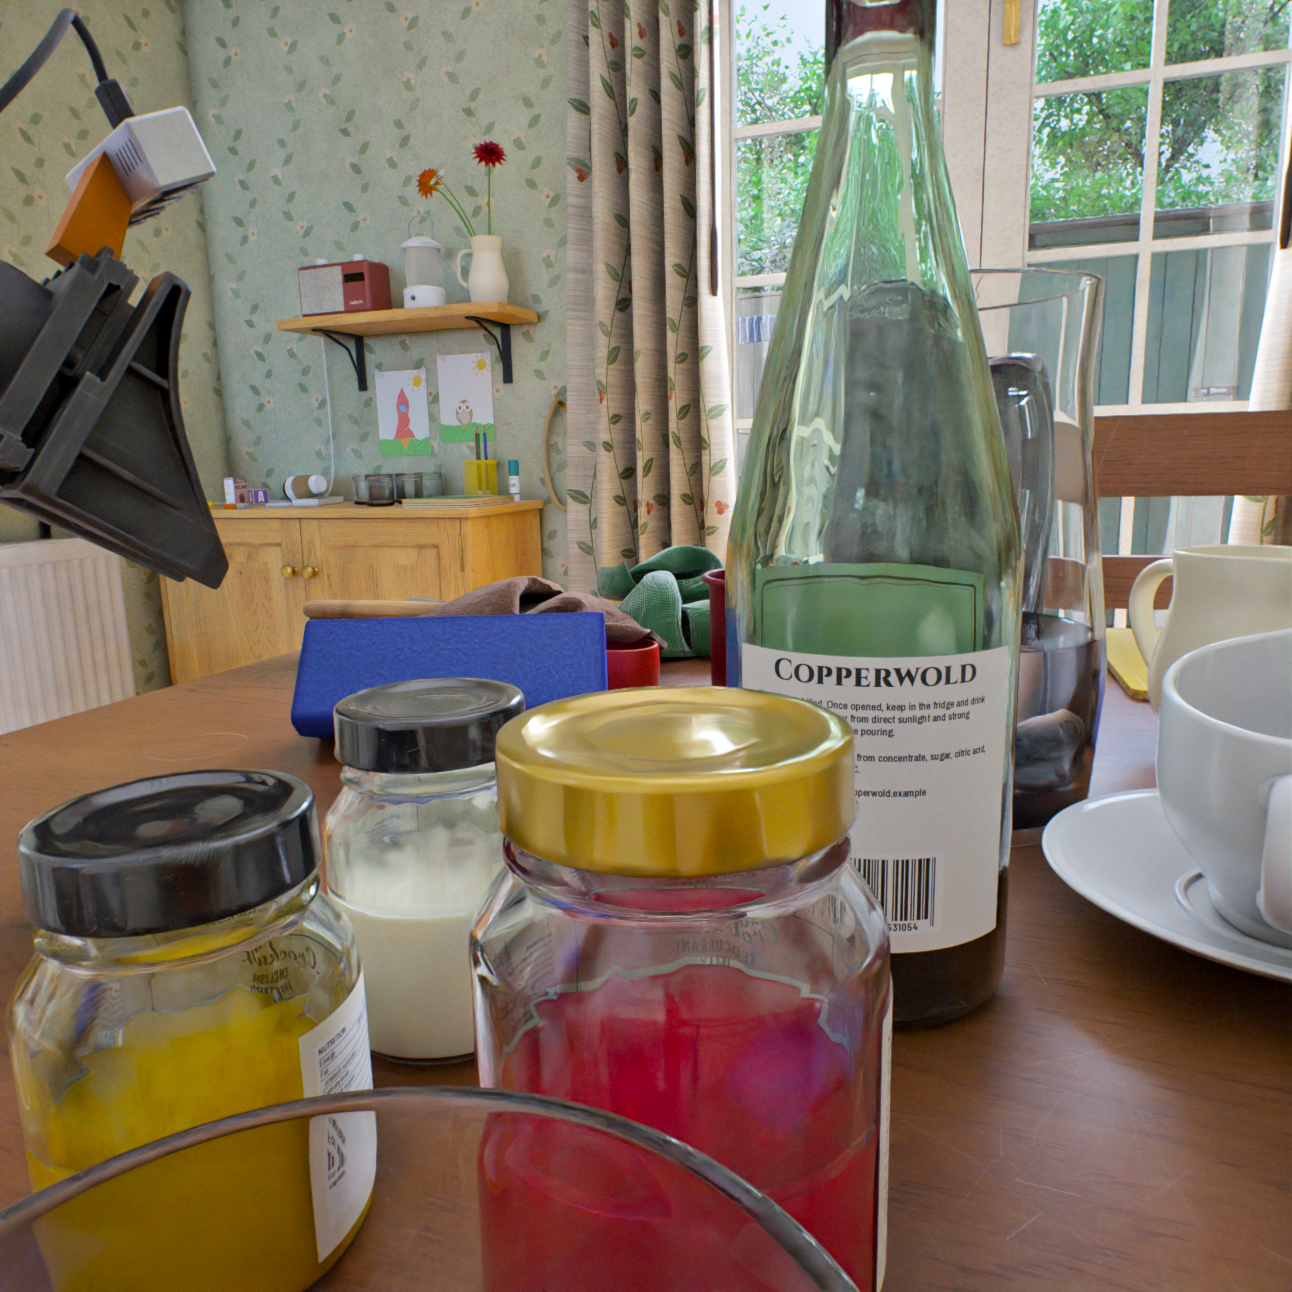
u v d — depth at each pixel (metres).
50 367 0.354
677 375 2.065
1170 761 0.287
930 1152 0.212
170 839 0.167
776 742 0.155
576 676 0.507
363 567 2.182
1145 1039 0.251
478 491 2.360
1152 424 0.839
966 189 2.148
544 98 2.205
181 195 0.391
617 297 2.116
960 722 0.239
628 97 1.967
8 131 2.076
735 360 2.400
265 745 0.532
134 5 2.353
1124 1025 0.257
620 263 2.116
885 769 0.239
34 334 0.357
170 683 2.542
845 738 0.152
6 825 0.422
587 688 0.503
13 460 0.344
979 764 0.244
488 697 0.259
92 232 0.380
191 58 2.505
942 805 0.242
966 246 2.169
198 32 2.484
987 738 0.244
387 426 2.502
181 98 2.495
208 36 2.476
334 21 2.348
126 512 0.385
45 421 0.379
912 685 0.235
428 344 2.421
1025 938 0.304
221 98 2.496
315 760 0.503
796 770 0.139
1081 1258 0.184
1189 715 0.275
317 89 2.397
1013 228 2.130
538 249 2.276
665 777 0.136
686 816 0.134
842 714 0.239
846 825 0.150
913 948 0.248
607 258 2.067
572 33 2.062
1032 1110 0.225
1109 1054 0.245
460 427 2.430
